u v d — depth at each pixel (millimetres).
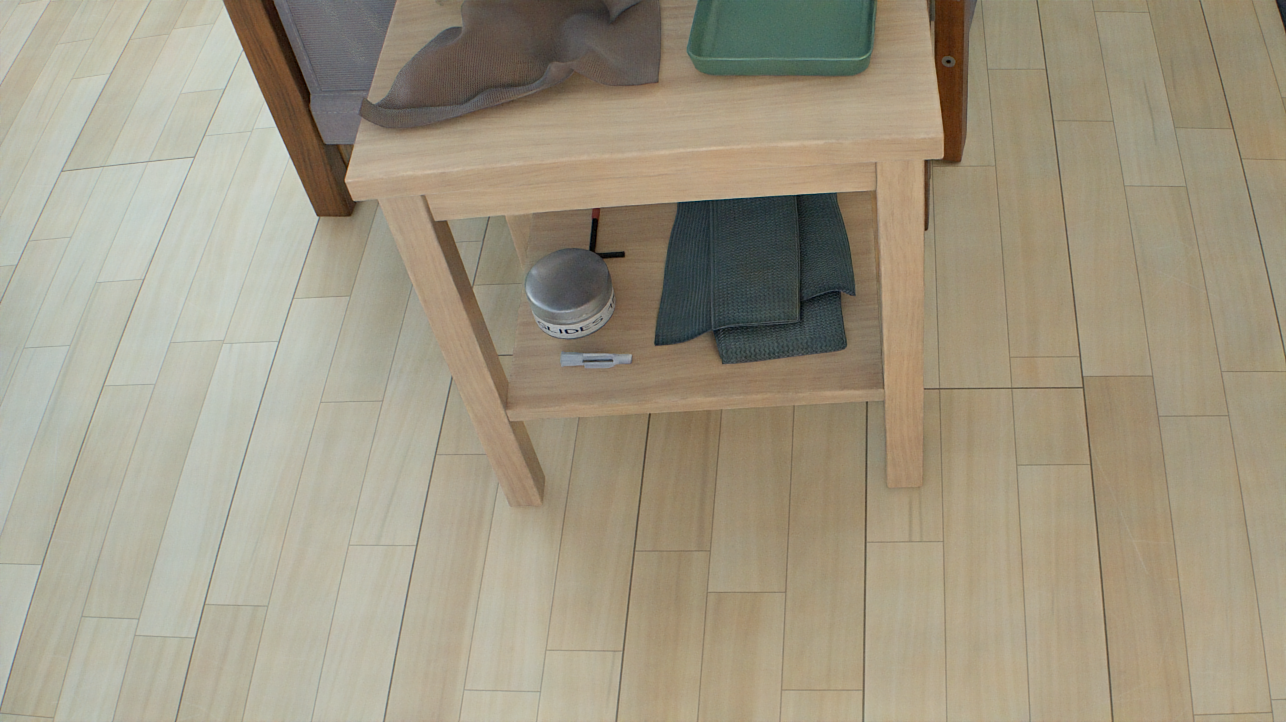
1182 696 1134
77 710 1173
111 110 1654
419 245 976
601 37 956
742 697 1157
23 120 1666
